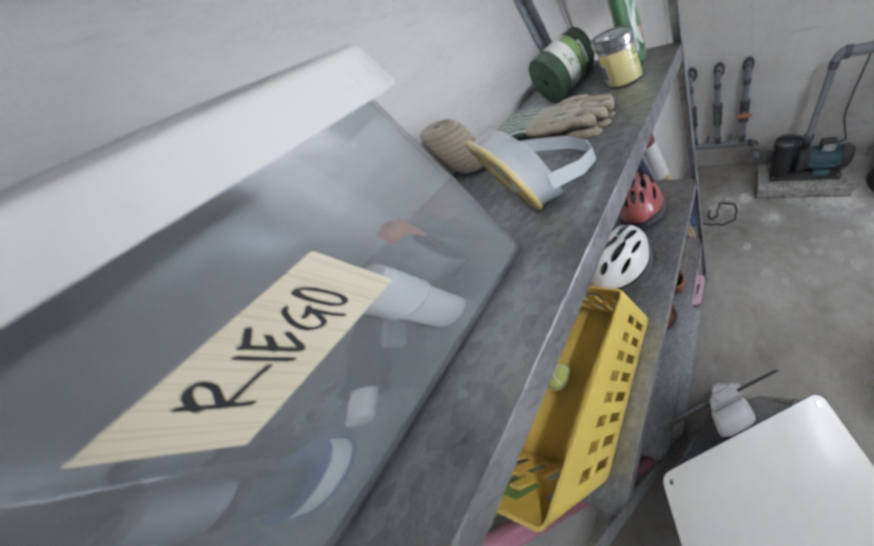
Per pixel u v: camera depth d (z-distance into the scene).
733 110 1.869
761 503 0.441
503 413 0.183
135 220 0.085
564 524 0.894
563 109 0.421
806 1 1.298
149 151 0.087
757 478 0.460
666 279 0.697
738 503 0.448
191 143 0.093
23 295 0.073
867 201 1.739
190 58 0.228
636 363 0.579
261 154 0.107
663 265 0.726
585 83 0.543
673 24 0.531
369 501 0.171
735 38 1.489
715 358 1.402
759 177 1.980
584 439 0.377
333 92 0.124
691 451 0.671
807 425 0.485
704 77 1.709
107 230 0.082
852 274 1.484
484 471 0.164
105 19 0.197
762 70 1.607
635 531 1.087
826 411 0.490
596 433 0.413
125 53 0.204
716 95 1.661
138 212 0.086
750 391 1.275
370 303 0.158
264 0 0.261
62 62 0.186
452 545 0.147
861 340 1.286
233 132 0.101
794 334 1.376
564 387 0.591
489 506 0.169
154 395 0.099
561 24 0.672
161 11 0.216
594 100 0.423
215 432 0.112
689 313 1.059
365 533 0.161
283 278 0.125
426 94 0.400
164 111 0.220
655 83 0.454
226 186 0.100
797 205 1.862
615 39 0.414
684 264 1.204
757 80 1.663
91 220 0.080
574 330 0.671
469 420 0.186
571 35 0.515
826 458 0.454
